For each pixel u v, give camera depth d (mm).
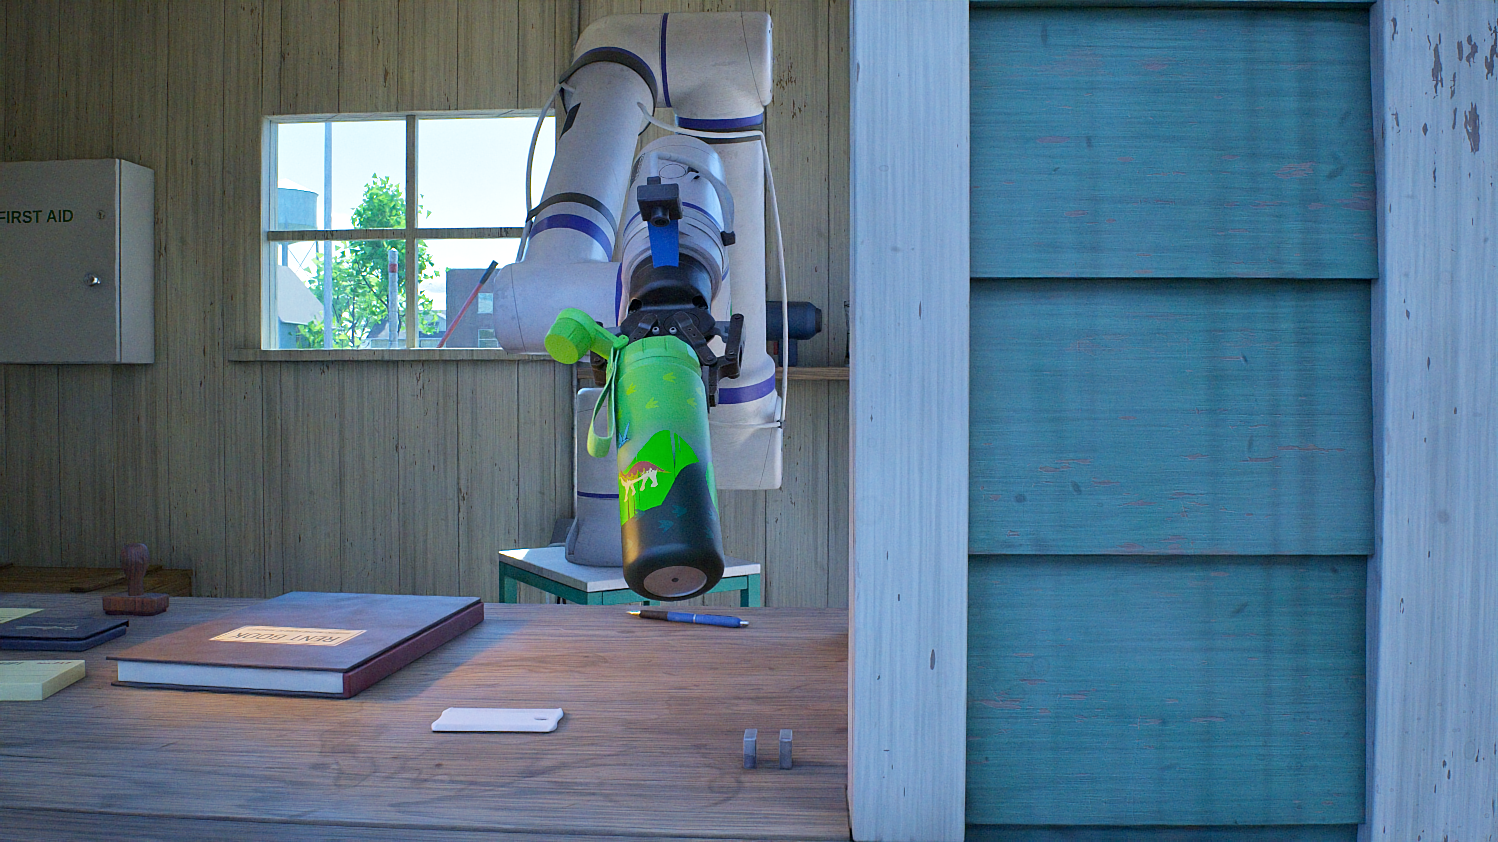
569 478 2547
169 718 805
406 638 976
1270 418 590
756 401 1756
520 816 627
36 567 2561
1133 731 597
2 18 2595
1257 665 595
